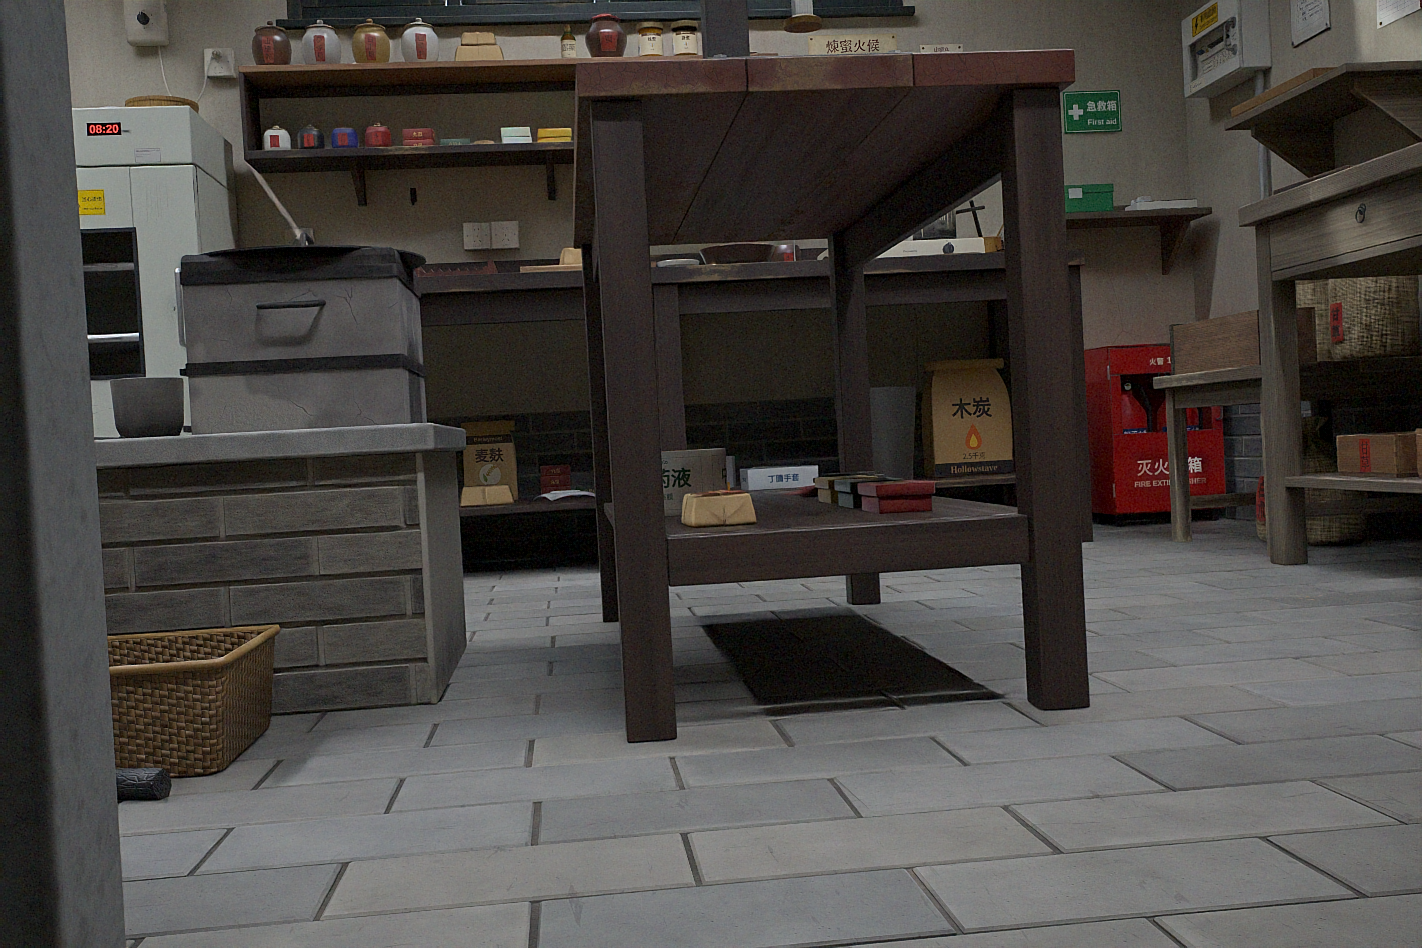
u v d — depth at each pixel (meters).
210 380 1.995
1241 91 4.222
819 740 1.559
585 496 4.200
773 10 4.411
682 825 1.246
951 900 1.011
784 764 1.455
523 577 3.767
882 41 4.479
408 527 1.912
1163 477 4.359
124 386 2.263
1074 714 1.626
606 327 1.587
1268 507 3.088
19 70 0.273
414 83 4.297
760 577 1.626
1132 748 1.443
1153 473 4.355
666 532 1.704
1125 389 4.405
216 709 1.547
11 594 0.266
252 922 1.050
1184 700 1.672
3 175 0.265
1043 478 1.645
